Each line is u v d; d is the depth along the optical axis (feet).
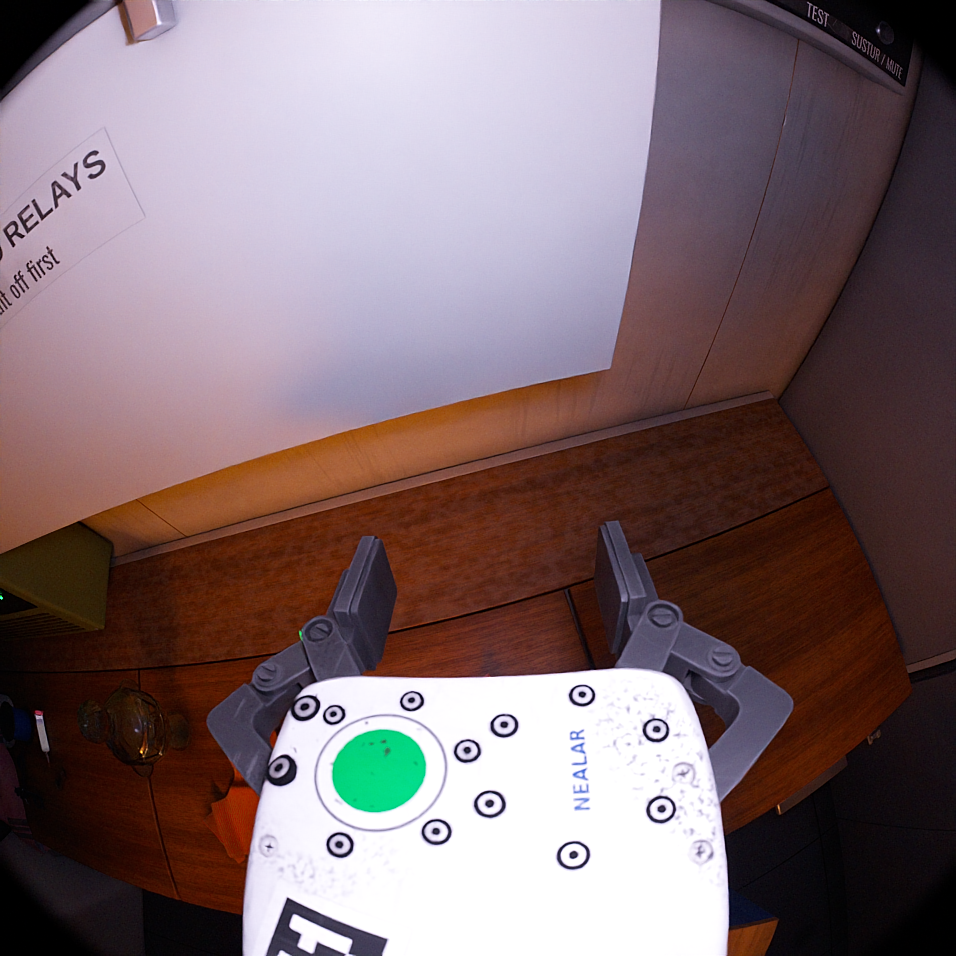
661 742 0.229
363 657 0.415
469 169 0.390
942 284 0.886
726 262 1.338
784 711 0.262
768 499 1.863
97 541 1.672
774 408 2.155
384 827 0.190
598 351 0.704
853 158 0.862
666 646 0.327
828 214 1.128
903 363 1.279
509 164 0.393
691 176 1.004
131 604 1.779
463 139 0.356
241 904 0.980
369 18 0.211
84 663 1.575
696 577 1.708
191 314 0.433
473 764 0.230
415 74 0.279
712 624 1.591
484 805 0.201
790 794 1.125
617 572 0.410
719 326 1.660
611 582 0.425
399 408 0.705
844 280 1.484
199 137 0.258
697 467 1.990
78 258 0.289
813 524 1.763
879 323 1.359
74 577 1.419
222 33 0.171
